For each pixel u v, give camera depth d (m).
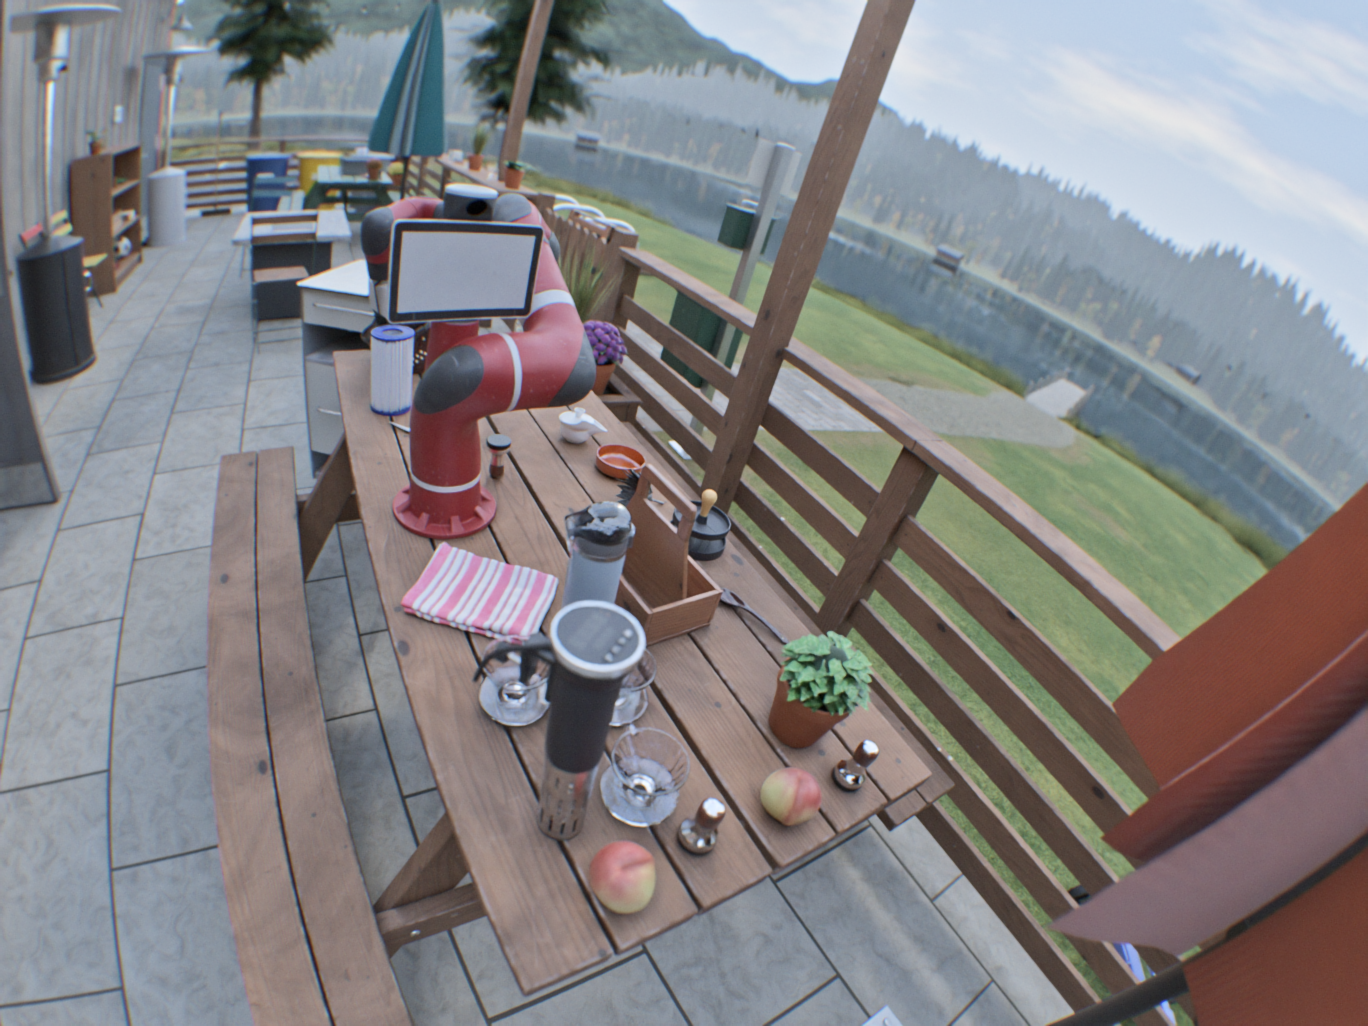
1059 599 3.325
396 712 1.580
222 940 0.970
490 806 0.719
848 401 1.589
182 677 1.389
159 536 1.717
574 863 0.699
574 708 0.539
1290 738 0.392
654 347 4.535
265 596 1.198
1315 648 0.468
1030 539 1.238
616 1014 1.168
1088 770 1.239
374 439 1.249
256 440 2.295
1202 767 0.444
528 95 2.971
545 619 0.995
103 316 2.837
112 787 1.079
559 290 0.997
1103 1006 0.685
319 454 2.068
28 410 1.335
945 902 1.607
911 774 0.963
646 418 3.466
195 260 3.998
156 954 0.870
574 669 0.494
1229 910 0.397
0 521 1.425
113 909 0.883
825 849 1.656
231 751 0.914
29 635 1.218
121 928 0.864
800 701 0.859
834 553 2.906
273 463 1.551
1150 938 0.437
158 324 2.911
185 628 1.505
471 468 1.051
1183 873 0.358
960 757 2.091
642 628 0.977
